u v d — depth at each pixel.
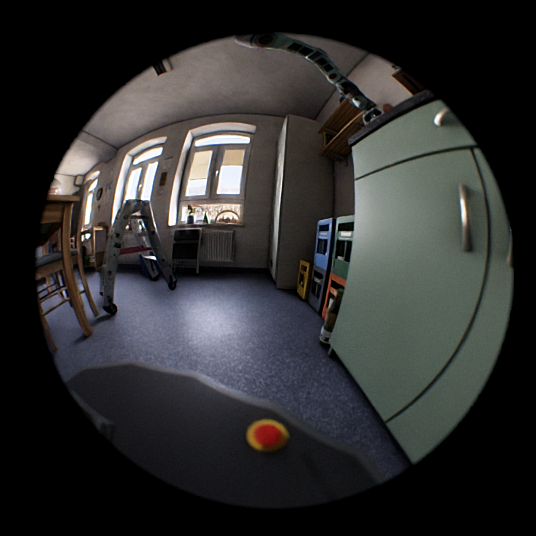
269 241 1.766
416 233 0.169
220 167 1.559
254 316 0.806
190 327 0.604
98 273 0.926
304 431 0.087
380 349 0.239
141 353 0.327
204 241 1.514
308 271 1.012
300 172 1.050
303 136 0.936
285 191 1.082
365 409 0.218
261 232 1.720
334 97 0.592
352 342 0.351
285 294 1.181
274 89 0.647
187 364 0.380
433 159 0.069
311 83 0.469
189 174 1.501
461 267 0.072
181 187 1.541
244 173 1.649
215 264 1.724
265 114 1.192
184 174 1.487
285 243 1.202
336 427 0.185
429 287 0.142
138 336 0.406
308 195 1.120
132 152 0.901
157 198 1.320
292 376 0.406
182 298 0.893
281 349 0.550
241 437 0.075
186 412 0.088
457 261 0.080
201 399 0.118
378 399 0.176
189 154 1.392
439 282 0.120
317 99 0.751
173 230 1.502
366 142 0.231
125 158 0.851
